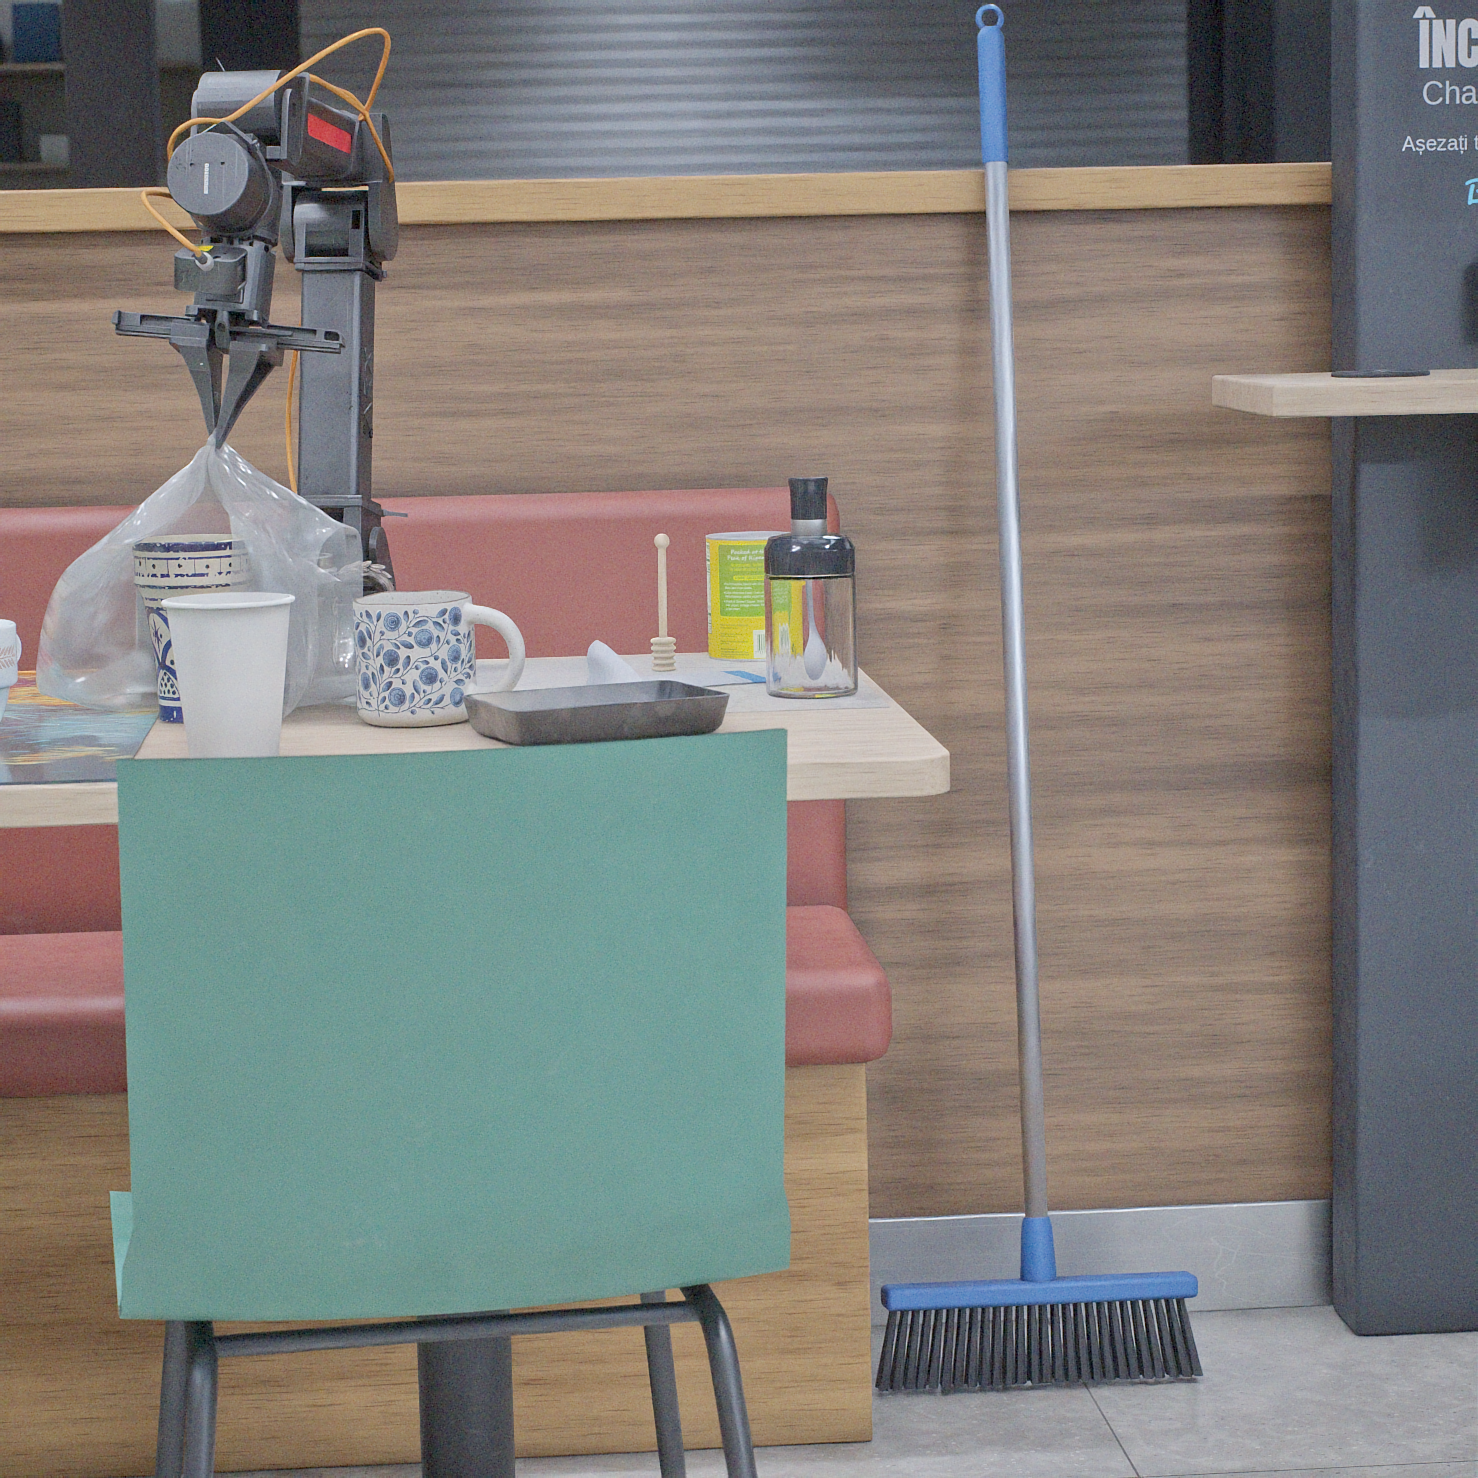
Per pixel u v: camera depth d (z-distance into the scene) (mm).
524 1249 2164
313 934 2080
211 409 2725
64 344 3519
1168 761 3660
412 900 2080
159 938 2082
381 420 3553
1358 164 3477
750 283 3565
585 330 3558
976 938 3667
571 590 3510
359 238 2963
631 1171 2162
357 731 2636
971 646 3629
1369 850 3564
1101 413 3609
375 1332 2230
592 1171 2154
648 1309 2261
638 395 3570
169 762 2050
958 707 3635
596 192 3522
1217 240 3596
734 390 3577
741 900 2140
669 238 3553
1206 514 3631
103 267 3513
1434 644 3542
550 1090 2131
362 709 2659
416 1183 2132
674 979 2136
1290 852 3682
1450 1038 3595
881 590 3614
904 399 3592
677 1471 2557
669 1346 2534
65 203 3483
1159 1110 3705
